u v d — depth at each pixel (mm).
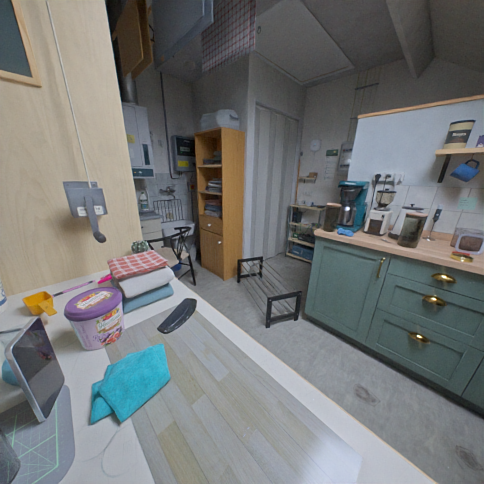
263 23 1537
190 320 561
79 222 738
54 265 718
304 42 1746
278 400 366
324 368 1385
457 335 1080
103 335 457
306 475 275
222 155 1991
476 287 988
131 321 554
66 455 288
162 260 662
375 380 1310
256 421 335
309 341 1608
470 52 1486
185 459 288
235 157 2115
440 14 1290
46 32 574
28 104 584
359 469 283
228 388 385
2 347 464
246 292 2257
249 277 2588
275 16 1467
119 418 325
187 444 304
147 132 2040
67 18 595
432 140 1292
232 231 2368
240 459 290
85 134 689
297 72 2257
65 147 662
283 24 1543
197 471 277
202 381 397
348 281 1449
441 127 1252
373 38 1678
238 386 389
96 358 442
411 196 1419
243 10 1097
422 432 1047
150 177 2171
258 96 2096
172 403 358
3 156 575
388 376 1339
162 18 1201
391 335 1323
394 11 1154
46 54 584
